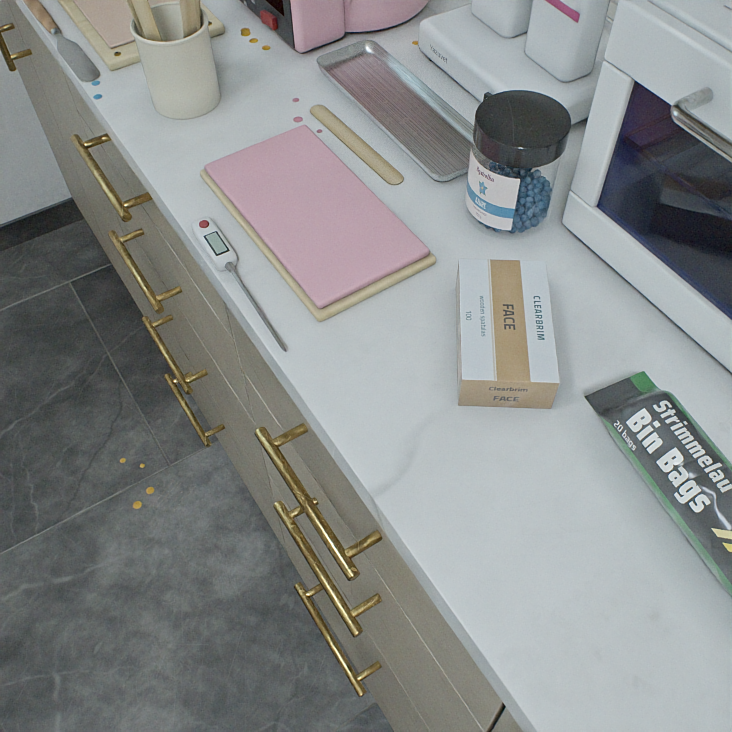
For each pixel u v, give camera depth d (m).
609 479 0.539
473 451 0.553
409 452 0.553
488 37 0.794
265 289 0.648
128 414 1.620
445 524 0.520
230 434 1.255
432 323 0.624
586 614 0.483
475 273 0.608
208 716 1.268
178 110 0.777
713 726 0.444
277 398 0.773
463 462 0.548
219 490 1.513
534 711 0.450
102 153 1.067
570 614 0.483
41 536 1.459
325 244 0.654
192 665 1.316
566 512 0.524
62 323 1.769
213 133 0.772
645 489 0.534
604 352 0.605
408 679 0.850
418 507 0.528
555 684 0.459
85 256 1.895
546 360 0.557
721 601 0.487
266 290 0.647
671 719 0.446
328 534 0.648
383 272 0.636
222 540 1.451
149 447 1.572
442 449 0.554
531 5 0.772
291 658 1.322
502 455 0.551
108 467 1.546
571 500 0.529
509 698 0.463
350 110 0.792
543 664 0.465
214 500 1.500
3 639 1.346
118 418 1.614
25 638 1.346
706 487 0.478
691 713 0.448
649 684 0.458
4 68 1.619
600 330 0.618
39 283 1.844
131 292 1.644
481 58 0.772
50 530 1.466
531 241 0.678
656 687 0.457
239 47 0.863
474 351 0.562
